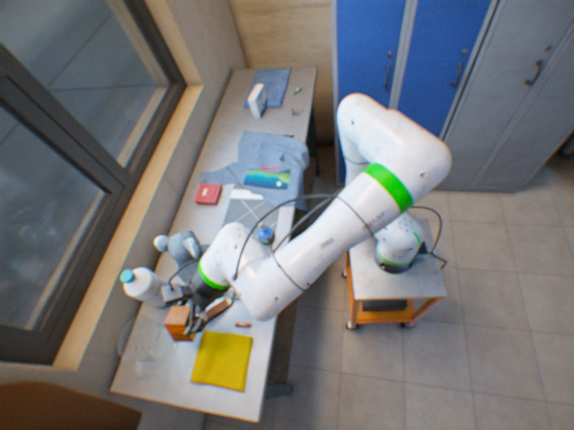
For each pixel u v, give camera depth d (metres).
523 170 1.715
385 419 1.421
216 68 1.452
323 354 1.609
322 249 0.583
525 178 1.771
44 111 0.731
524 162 1.659
